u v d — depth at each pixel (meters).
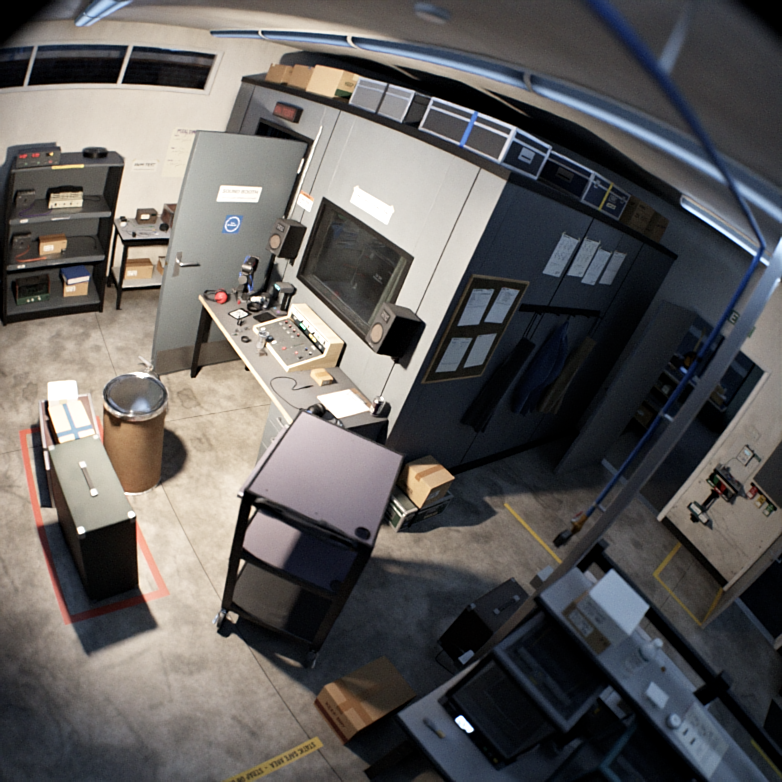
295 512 2.004
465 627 2.815
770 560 3.395
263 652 2.552
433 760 1.645
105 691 1.984
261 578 2.699
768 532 4.147
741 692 3.433
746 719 1.357
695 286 4.373
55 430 2.501
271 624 2.494
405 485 3.659
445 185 2.610
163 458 3.317
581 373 4.759
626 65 0.830
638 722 1.495
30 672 1.834
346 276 6.797
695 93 0.735
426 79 3.646
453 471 4.325
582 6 0.596
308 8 1.521
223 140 2.902
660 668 1.592
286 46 3.989
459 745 1.727
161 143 4.034
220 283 3.790
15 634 1.933
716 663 3.645
